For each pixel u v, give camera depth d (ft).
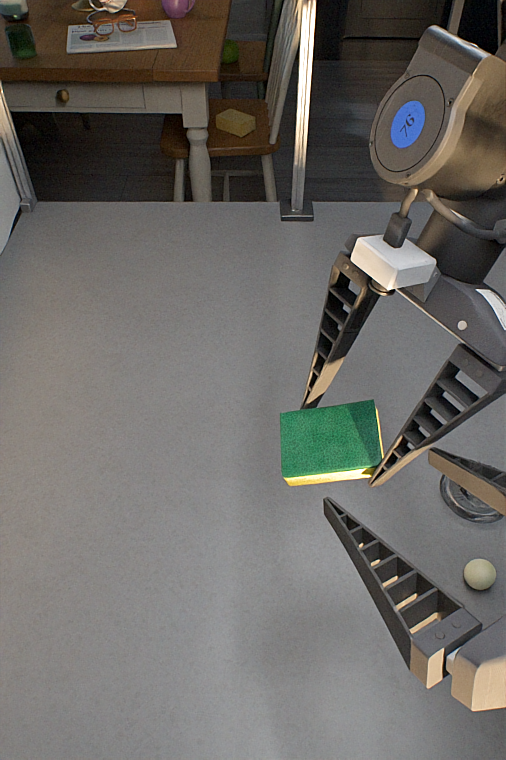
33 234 3.422
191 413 2.515
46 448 2.387
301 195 3.468
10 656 1.844
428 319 2.932
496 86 0.933
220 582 2.010
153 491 2.252
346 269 1.445
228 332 2.861
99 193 8.252
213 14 5.873
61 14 5.853
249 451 2.381
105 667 1.824
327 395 2.588
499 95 0.948
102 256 3.279
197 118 5.346
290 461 1.525
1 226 3.298
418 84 0.992
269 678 1.804
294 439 1.554
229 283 3.120
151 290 3.078
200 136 5.491
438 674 0.961
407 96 1.011
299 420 1.579
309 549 2.093
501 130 0.997
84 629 1.901
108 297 3.037
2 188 3.360
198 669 1.821
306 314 2.954
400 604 1.098
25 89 5.217
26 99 5.281
